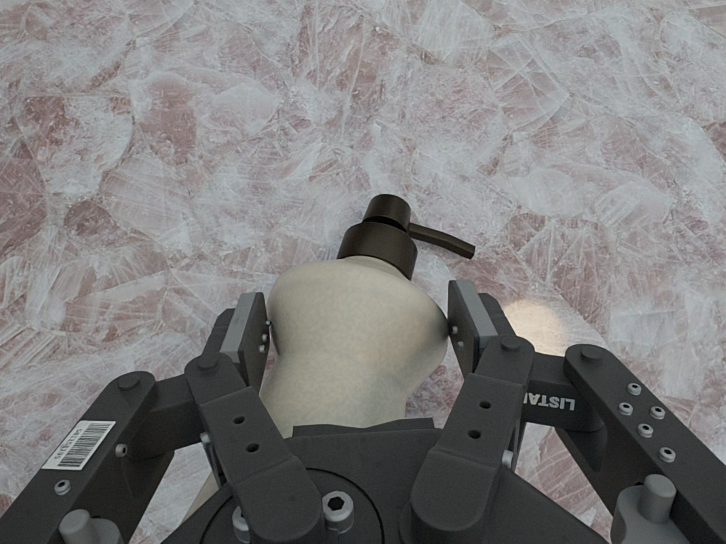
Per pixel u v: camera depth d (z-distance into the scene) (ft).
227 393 0.400
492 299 0.540
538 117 0.763
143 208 0.756
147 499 0.402
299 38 0.788
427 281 0.732
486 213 0.744
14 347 0.731
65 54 0.792
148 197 0.758
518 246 0.737
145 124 0.774
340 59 0.782
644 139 0.755
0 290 0.743
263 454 0.319
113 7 0.801
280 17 0.794
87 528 0.303
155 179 0.761
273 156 0.763
